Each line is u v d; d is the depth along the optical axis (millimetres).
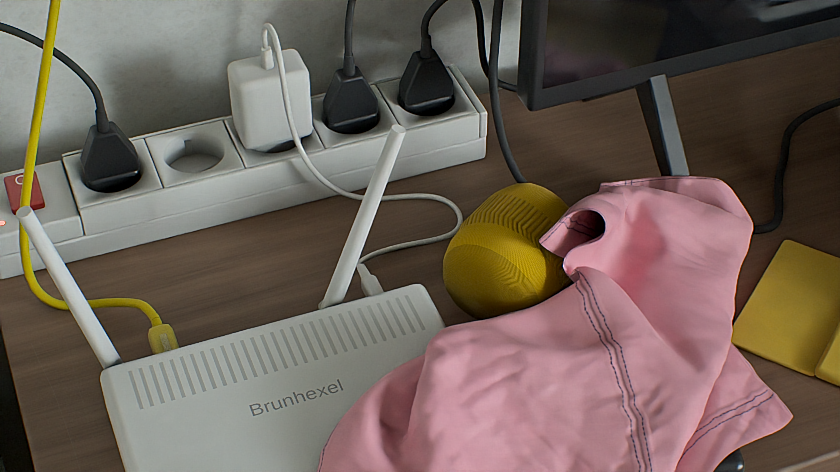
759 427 795
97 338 789
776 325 862
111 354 802
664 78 916
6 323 869
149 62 955
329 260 908
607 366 782
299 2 967
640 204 881
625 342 791
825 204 944
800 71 1047
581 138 993
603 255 863
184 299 883
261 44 978
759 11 910
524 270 824
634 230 881
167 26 942
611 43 882
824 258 903
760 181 961
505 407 763
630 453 760
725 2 894
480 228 843
